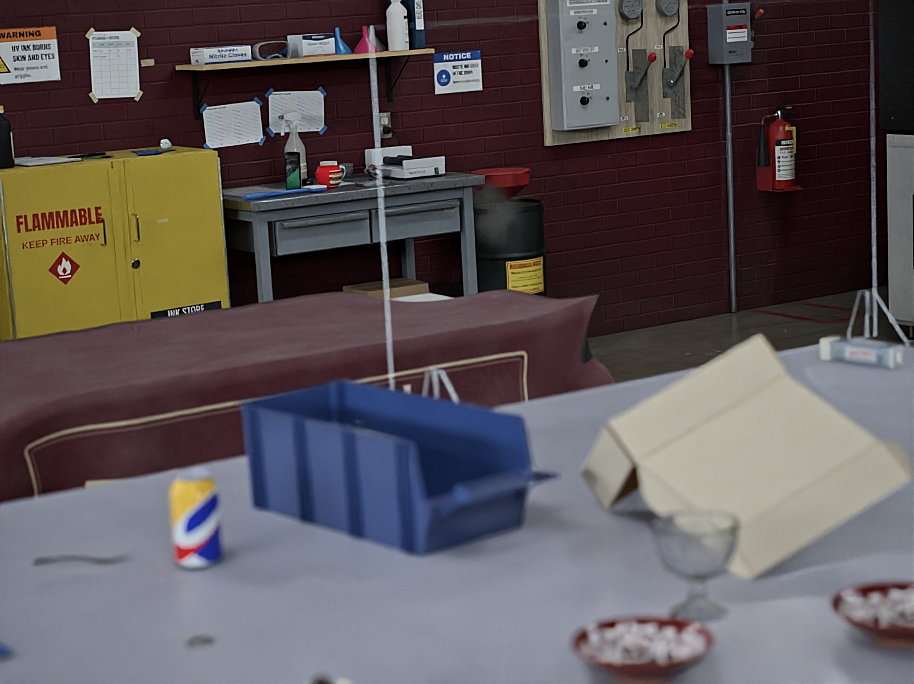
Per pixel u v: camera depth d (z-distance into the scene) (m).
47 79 7.429
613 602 2.388
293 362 4.773
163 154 7.295
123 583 2.578
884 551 2.536
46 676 2.235
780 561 2.517
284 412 2.967
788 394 2.660
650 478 2.594
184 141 7.776
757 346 2.708
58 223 7.055
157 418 4.603
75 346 5.211
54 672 2.247
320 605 2.439
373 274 8.339
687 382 2.673
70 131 7.508
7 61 7.334
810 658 2.158
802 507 2.491
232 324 5.444
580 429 3.318
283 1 7.941
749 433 2.613
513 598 2.425
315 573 2.575
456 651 2.243
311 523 2.814
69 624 2.419
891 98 8.349
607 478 2.728
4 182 6.925
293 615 2.406
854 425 2.580
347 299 5.718
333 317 5.515
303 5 7.993
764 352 2.706
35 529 2.870
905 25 8.219
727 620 2.299
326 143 8.133
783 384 2.679
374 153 8.020
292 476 2.830
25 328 7.036
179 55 7.718
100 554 2.721
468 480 2.823
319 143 8.115
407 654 2.242
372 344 4.887
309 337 5.223
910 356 3.780
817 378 3.625
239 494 3.008
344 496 2.736
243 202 7.360
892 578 2.423
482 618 2.355
